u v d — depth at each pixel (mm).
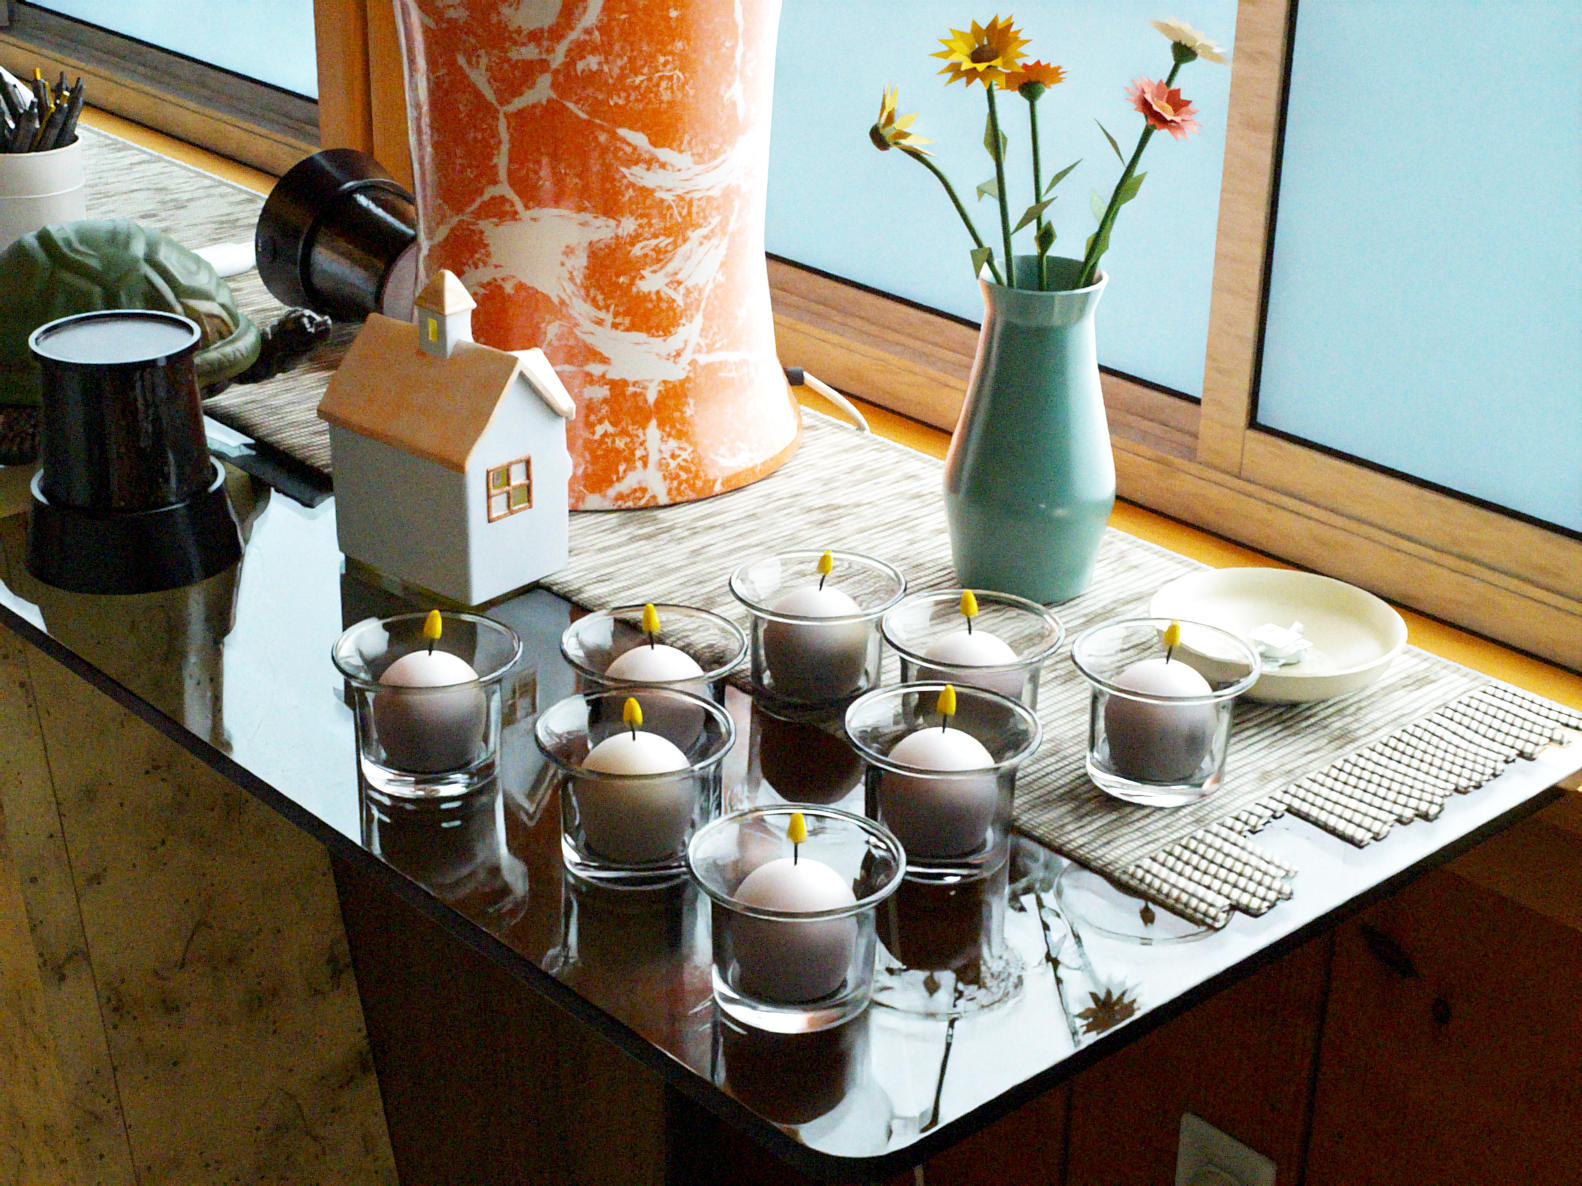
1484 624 1407
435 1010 1498
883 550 1382
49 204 1769
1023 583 1306
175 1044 1482
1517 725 1207
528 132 1357
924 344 1732
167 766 1468
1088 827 1110
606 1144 1394
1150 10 1527
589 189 1368
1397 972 1397
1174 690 1120
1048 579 1306
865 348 1726
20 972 1445
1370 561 1454
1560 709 1223
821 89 1757
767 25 1397
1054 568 1303
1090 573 1325
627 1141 1377
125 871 1455
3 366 1454
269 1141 1527
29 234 1484
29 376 1446
